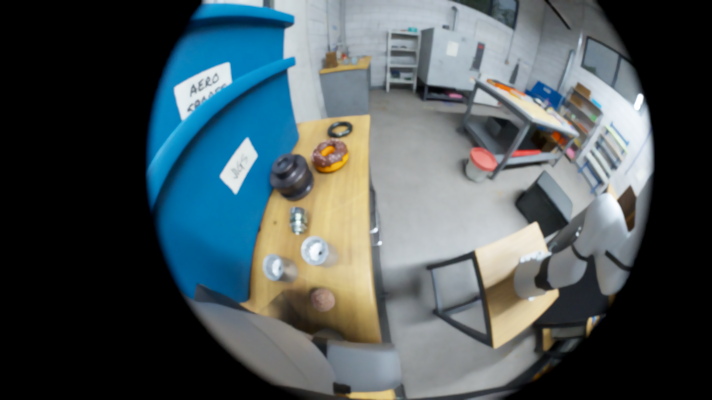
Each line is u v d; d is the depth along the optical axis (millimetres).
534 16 1452
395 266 888
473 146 1952
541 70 2583
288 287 139
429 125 2245
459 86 2667
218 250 67
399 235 1064
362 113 2005
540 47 2186
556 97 2273
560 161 2000
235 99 120
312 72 1252
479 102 3312
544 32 1683
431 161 1671
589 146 1467
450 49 2071
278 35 172
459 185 1446
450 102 3121
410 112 2525
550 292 180
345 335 103
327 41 1479
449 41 1950
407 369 264
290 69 828
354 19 2028
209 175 80
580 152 1804
